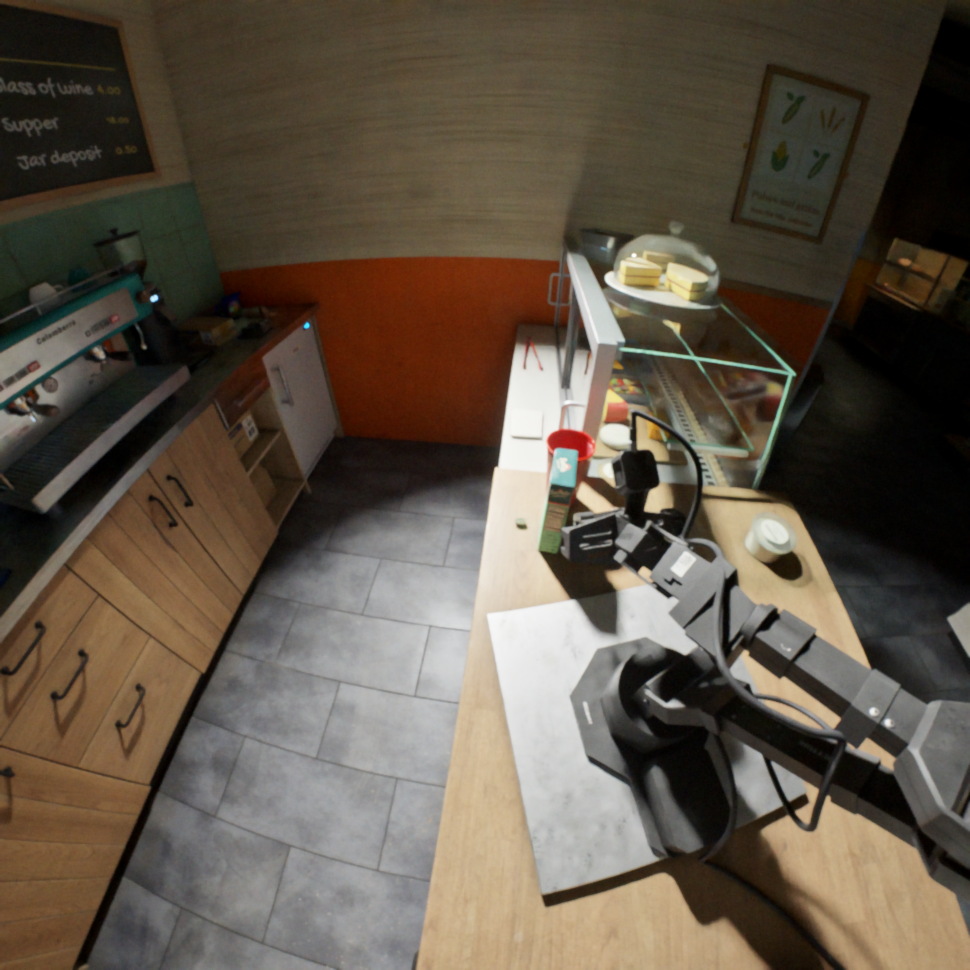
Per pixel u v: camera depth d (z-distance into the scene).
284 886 0.797
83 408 0.953
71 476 0.758
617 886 0.321
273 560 1.739
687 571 0.333
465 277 1.719
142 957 0.571
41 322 0.662
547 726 0.467
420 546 1.830
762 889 0.293
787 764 0.242
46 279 0.903
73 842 0.589
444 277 1.729
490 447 2.384
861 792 0.183
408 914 0.775
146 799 0.898
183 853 0.812
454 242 1.612
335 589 1.639
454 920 0.300
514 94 1.171
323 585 1.651
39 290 0.690
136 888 0.702
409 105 1.228
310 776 1.063
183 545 1.142
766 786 0.376
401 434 2.413
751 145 1.126
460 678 1.362
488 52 1.072
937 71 1.571
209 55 1.061
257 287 1.827
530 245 1.584
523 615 0.597
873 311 3.864
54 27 0.624
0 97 0.577
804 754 0.235
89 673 0.748
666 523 0.469
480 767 0.437
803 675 0.221
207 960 0.607
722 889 0.302
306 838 0.913
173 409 1.126
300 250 1.682
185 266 1.536
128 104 0.978
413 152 1.357
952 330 2.734
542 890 0.317
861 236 1.243
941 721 0.148
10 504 0.699
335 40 1.054
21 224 0.771
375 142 1.335
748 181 1.220
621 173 1.322
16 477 0.707
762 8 0.805
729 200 1.304
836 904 0.261
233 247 1.678
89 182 0.947
